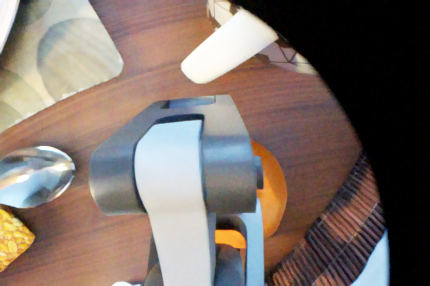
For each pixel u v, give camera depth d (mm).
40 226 200
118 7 99
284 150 124
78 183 174
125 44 114
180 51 109
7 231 191
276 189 101
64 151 163
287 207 145
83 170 168
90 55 119
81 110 145
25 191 179
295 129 113
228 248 66
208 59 55
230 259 53
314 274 128
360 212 97
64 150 163
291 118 110
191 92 123
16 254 202
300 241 153
